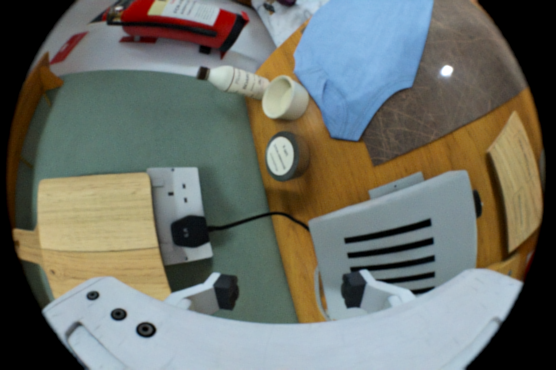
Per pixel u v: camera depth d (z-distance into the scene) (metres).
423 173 0.159
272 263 0.340
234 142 0.385
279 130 0.353
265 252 0.339
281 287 0.329
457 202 0.071
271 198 0.379
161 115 0.288
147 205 0.177
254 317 0.266
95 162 0.179
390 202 0.114
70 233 0.091
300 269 0.317
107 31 0.198
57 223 0.077
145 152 0.251
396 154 0.185
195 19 0.286
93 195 0.131
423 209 0.092
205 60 0.441
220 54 0.488
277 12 0.549
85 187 0.124
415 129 0.161
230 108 0.410
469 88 0.086
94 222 0.123
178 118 0.312
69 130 0.139
